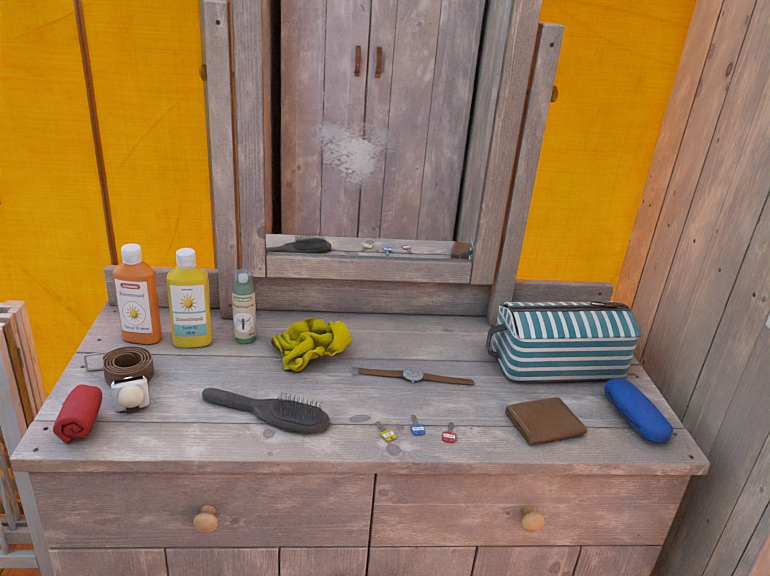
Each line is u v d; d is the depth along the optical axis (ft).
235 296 4.049
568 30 4.221
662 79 4.433
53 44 4.046
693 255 4.021
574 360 3.987
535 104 3.871
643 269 4.662
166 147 4.412
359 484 3.502
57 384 3.720
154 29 4.049
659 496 3.703
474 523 3.709
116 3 3.963
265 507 3.538
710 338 3.817
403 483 3.519
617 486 3.640
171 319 4.031
